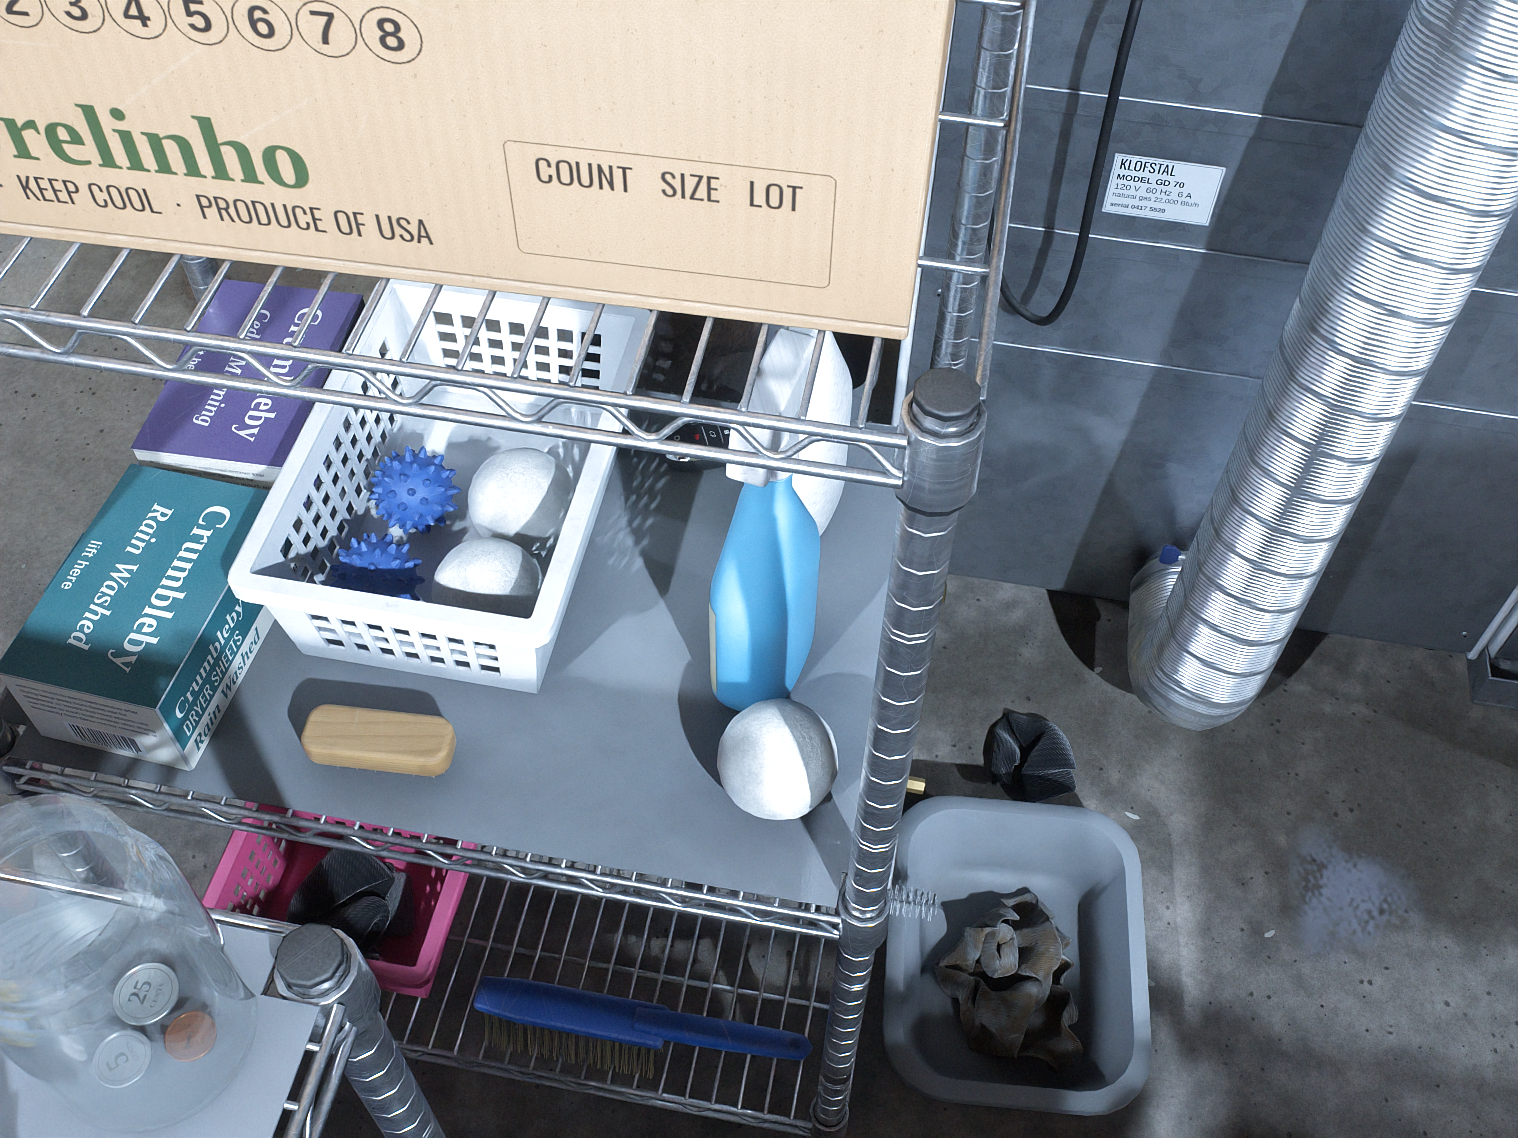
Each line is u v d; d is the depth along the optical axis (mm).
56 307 1987
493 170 542
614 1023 1202
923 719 1609
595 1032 1201
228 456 1004
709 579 1042
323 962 553
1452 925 1470
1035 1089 1275
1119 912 1392
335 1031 553
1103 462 1498
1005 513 1587
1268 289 1289
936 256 1330
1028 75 1169
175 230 591
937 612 646
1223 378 1376
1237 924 1468
